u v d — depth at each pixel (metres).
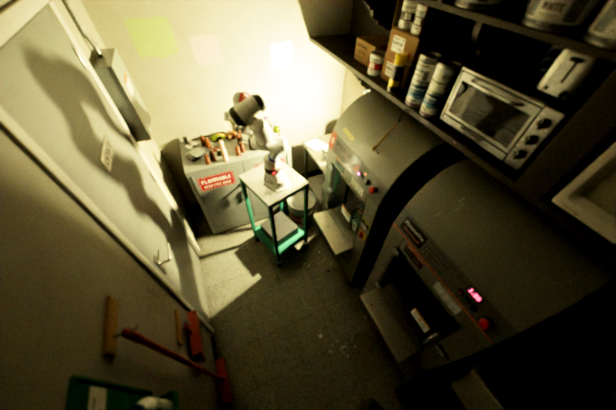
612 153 0.708
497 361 1.569
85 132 1.012
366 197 1.587
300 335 2.055
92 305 0.722
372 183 1.508
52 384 0.524
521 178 0.936
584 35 0.717
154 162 1.933
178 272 1.648
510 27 0.831
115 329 0.772
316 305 2.225
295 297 2.264
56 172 0.730
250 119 1.387
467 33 1.336
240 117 1.355
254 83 2.197
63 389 0.545
